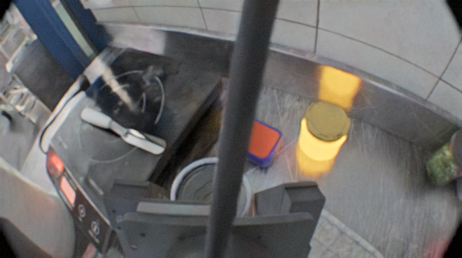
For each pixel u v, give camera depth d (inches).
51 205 11.99
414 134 11.11
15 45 99.83
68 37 49.12
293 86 14.80
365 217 10.52
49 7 38.76
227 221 2.00
